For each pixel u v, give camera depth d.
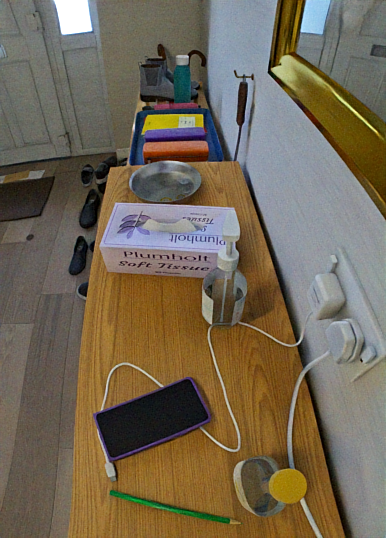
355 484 0.317
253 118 0.711
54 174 2.148
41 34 1.551
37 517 0.843
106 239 0.524
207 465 0.362
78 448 0.366
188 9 1.492
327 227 0.403
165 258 0.528
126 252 0.522
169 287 0.551
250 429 0.395
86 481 0.338
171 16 1.514
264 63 0.577
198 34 1.615
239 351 0.475
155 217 0.562
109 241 0.521
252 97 0.698
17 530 0.819
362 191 0.311
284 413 0.410
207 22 1.287
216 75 1.175
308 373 0.484
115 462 0.358
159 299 0.534
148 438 0.373
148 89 1.293
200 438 0.386
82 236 1.642
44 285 1.499
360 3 0.241
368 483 0.291
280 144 0.551
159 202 0.667
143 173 0.753
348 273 0.339
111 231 0.537
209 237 0.532
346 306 0.345
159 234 0.534
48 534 0.817
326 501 0.327
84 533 0.299
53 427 1.052
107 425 0.382
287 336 0.492
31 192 1.998
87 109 2.042
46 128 2.071
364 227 0.314
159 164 0.765
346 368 0.344
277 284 0.560
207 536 0.303
